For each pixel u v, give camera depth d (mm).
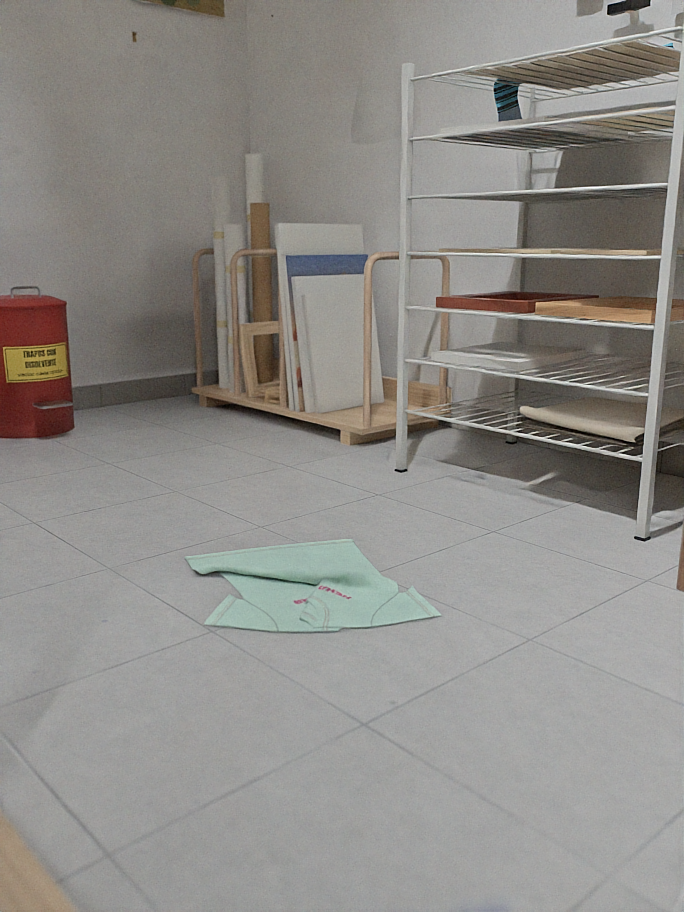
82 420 2696
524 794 891
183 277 3037
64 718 1030
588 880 774
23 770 931
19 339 2382
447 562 1523
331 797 885
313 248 2550
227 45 2986
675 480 2040
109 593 1389
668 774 926
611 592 1396
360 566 1492
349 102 2707
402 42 2504
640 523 1628
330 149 2808
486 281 2416
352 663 1162
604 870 786
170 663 1162
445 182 2468
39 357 2418
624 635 1246
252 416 2761
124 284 2891
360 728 1009
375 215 2702
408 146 1916
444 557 1546
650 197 1964
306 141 2890
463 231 2448
